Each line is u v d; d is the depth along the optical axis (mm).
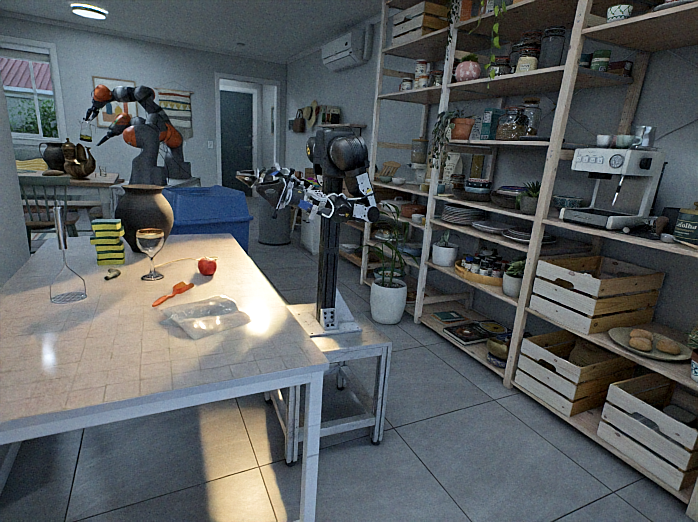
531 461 1676
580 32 1724
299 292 3352
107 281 1363
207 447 1624
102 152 5923
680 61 1856
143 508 1350
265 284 1438
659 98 1934
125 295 1258
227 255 1757
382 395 1643
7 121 1711
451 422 1876
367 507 1407
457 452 1693
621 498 1534
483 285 2345
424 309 3036
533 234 1982
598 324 1790
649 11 1913
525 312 2069
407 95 2981
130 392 797
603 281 1720
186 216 2400
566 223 1852
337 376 2052
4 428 705
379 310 2825
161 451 1590
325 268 1595
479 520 1391
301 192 1259
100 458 1540
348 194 3904
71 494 1386
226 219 2549
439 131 2564
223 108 7921
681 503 1535
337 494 1449
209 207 2487
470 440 1769
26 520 1290
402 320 2948
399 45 2908
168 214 1700
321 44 5350
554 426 1905
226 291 1347
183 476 1482
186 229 2416
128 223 1618
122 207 1622
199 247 1851
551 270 1915
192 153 6437
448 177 3108
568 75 1780
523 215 2030
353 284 3640
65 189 3206
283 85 6760
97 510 1334
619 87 2088
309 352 993
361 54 4293
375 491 1473
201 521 1317
